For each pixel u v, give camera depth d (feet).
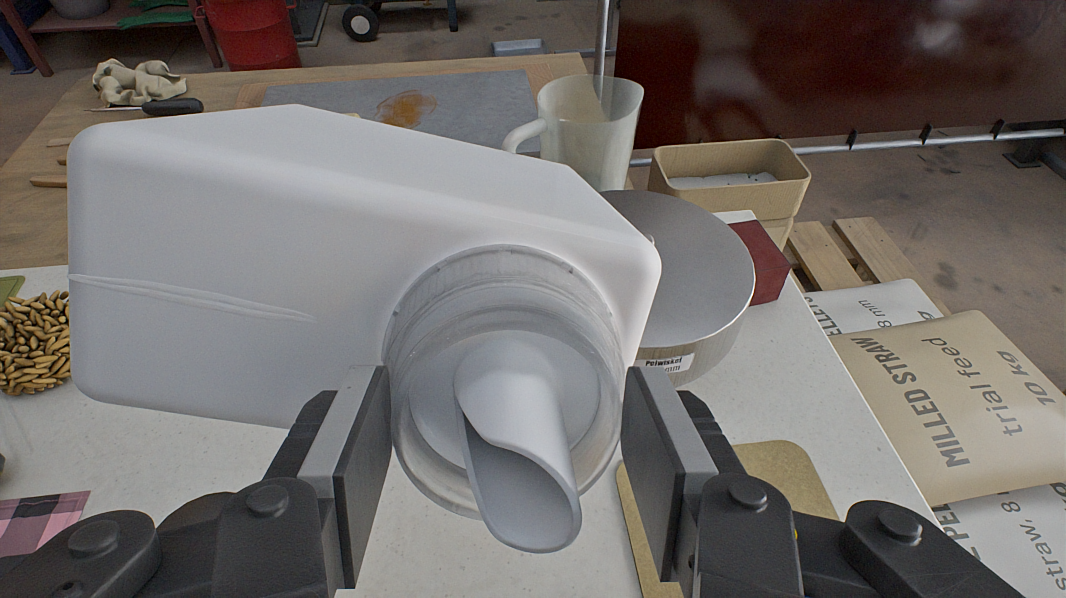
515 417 0.358
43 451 1.661
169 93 3.788
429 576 1.432
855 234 5.640
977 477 3.251
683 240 1.756
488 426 0.353
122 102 3.763
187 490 1.582
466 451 0.423
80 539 0.234
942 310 4.968
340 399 0.350
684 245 1.741
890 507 0.275
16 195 3.139
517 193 0.602
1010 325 5.484
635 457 0.385
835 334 4.275
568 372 0.464
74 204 0.465
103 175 0.457
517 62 4.213
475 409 0.379
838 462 1.639
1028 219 6.548
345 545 0.303
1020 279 5.900
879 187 6.954
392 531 1.507
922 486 3.205
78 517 1.527
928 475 3.223
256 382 0.525
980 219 6.548
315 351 0.520
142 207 0.468
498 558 1.461
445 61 4.223
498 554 1.468
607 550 1.475
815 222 5.763
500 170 0.741
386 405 0.397
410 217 0.490
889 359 3.684
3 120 7.982
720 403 1.772
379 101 3.670
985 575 0.239
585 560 1.458
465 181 0.598
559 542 0.340
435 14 10.464
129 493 1.576
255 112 0.726
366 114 3.562
